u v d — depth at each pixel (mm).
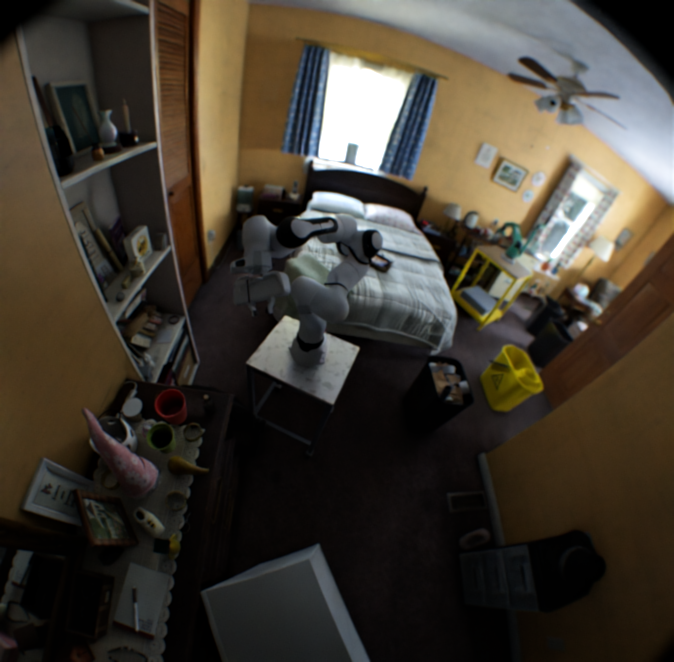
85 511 502
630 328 1572
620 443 861
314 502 1522
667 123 792
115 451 574
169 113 1163
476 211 2871
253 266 782
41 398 534
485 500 1671
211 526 882
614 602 643
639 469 744
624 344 1629
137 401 856
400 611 1178
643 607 520
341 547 1379
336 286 985
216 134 1863
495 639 1073
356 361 2279
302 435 1784
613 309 1732
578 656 666
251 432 1728
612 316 1744
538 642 899
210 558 822
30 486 475
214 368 1978
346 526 1460
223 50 1381
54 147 419
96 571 539
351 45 1714
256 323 2344
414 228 2820
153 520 643
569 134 2012
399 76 1913
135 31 478
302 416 1872
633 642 485
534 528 1233
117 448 583
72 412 666
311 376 1207
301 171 2799
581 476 1032
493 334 2976
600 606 694
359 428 1892
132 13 418
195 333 2151
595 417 1020
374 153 2567
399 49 1708
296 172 2808
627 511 746
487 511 1624
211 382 1899
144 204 1013
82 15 349
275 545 1328
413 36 1591
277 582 637
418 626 1127
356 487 1623
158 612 520
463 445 1943
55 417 590
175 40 899
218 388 1881
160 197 998
